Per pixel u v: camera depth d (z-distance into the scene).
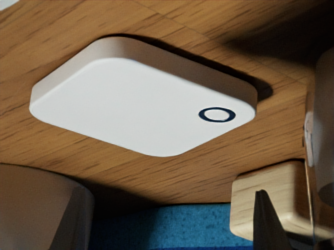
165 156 0.366
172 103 0.321
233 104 0.318
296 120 0.348
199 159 0.391
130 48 0.299
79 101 0.326
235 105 0.319
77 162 0.406
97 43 0.302
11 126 0.377
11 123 0.374
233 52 0.306
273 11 0.281
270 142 0.369
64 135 0.381
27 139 0.388
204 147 0.379
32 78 0.336
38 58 0.322
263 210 0.268
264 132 0.361
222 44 0.302
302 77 0.317
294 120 0.349
